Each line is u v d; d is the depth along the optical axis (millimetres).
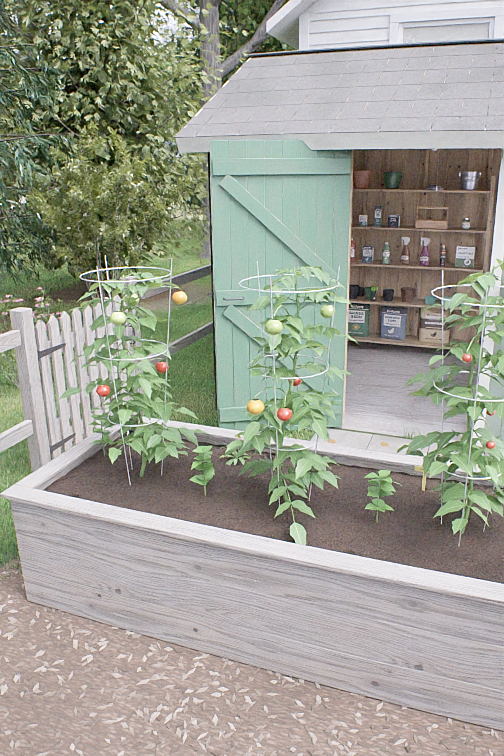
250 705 2188
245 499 2616
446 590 1939
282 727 2099
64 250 6798
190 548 2295
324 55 4874
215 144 3788
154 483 2752
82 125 9191
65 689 2260
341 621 2151
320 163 3902
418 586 1971
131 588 2471
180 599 2393
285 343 2286
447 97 3871
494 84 3914
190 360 6170
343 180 3980
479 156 5885
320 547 2281
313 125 3884
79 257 7240
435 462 2146
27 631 2547
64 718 2134
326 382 4409
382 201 6340
